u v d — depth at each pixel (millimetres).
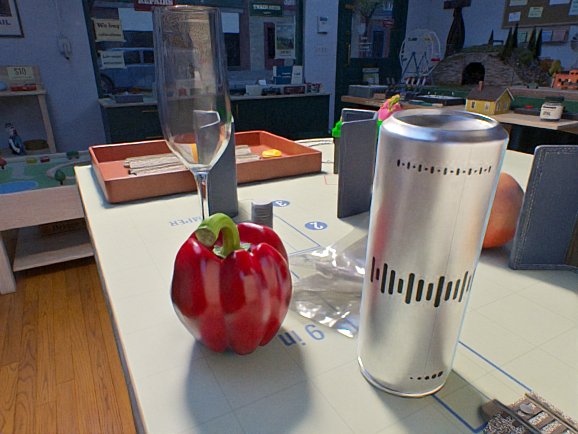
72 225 2343
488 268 377
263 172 635
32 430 1218
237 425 218
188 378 250
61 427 1227
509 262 374
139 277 364
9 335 1634
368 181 499
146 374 253
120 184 538
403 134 178
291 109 4698
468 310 315
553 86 1850
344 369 257
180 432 214
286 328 296
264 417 223
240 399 235
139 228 468
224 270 236
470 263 198
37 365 1474
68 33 3930
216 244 269
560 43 4496
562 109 1497
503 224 377
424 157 173
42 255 2077
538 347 275
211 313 235
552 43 4567
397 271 202
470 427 216
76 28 3948
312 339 284
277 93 4606
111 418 1257
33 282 2016
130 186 545
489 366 259
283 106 4637
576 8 4290
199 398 235
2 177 2092
